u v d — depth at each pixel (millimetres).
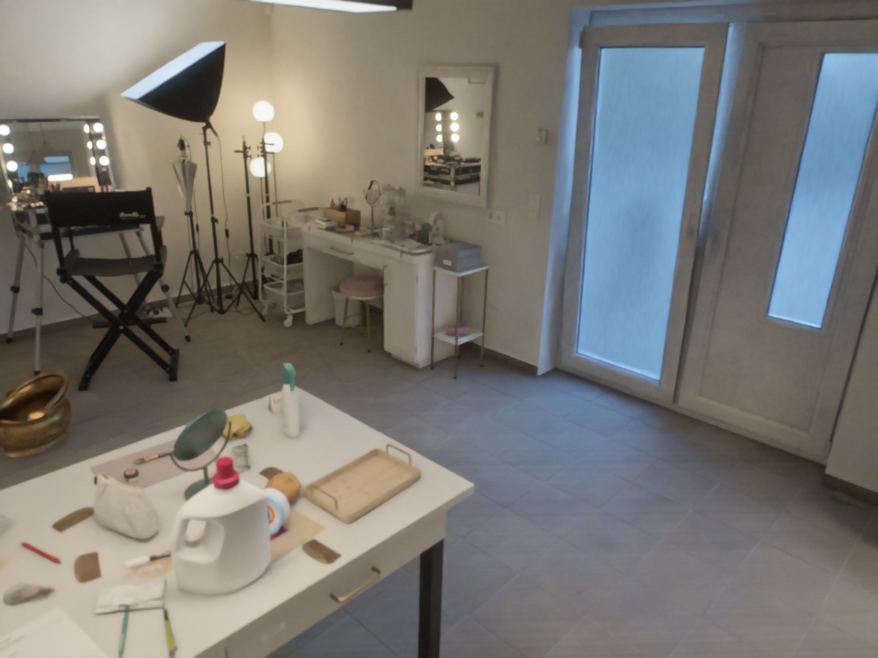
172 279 5343
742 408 3620
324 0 1206
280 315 5245
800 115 3086
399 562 1696
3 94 4198
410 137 4588
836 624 2388
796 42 3011
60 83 4408
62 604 1377
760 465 3373
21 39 4189
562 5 3564
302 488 1784
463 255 4009
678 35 3249
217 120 5260
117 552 1529
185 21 4881
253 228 5754
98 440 3420
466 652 2226
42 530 1594
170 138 5030
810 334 3287
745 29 3138
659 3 3232
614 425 3723
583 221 3948
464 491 1798
